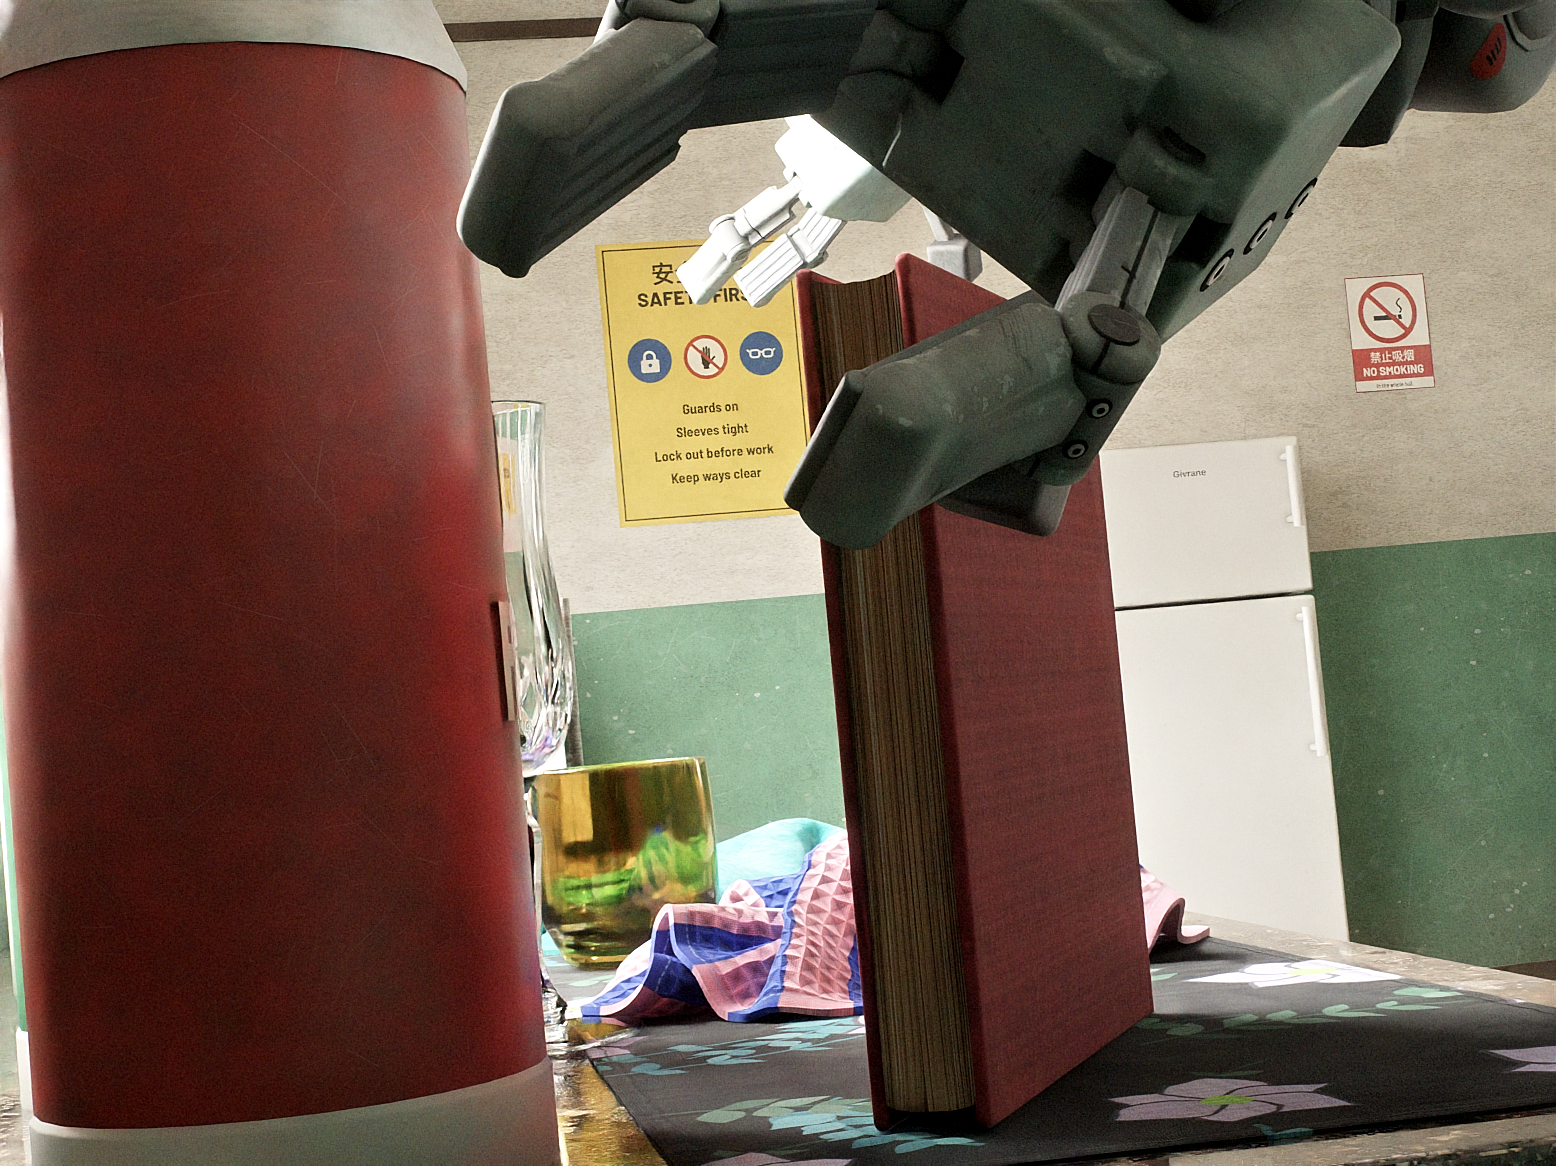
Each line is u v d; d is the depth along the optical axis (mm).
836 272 6292
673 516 6174
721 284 1421
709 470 6197
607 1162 602
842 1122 620
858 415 309
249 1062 557
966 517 621
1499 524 6553
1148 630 5728
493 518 618
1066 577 717
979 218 395
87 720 569
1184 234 383
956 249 1375
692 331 6214
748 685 6180
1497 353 6584
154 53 570
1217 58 369
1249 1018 737
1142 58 371
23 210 579
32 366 578
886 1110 598
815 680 6210
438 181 606
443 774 584
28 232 578
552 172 321
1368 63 389
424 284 596
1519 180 6629
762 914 894
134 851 563
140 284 567
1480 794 6490
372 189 586
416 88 602
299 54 578
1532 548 6562
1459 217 6592
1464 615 6516
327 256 577
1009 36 378
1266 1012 747
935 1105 595
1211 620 5756
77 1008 571
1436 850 6459
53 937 577
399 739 576
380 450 580
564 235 338
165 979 560
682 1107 668
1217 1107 593
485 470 615
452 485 597
